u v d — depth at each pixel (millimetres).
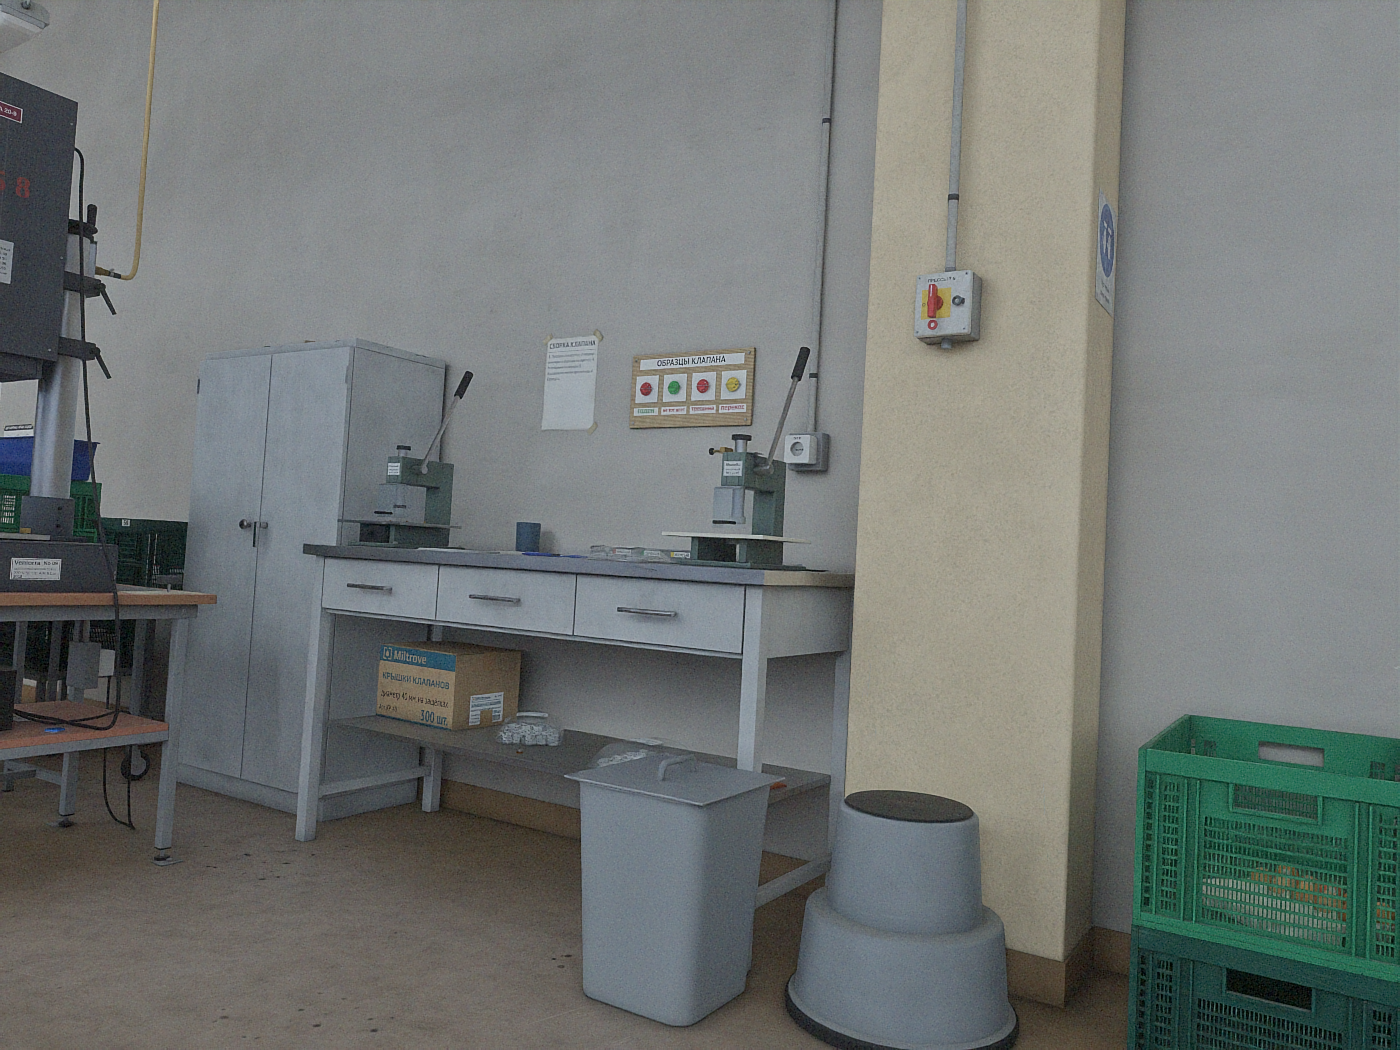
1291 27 2242
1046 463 2184
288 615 3285
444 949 2217
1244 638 2211
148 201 4677
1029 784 2159
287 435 3350
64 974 1991
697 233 3045
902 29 2430
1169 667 2285
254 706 3347
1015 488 2216
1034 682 2167
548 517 3280
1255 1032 1980
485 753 2655
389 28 3858
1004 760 2190
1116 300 2398
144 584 3557
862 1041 1830
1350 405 2136
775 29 2947
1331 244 2174
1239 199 2273
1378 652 2082
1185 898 1684
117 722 2683
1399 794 1535
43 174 2549
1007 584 2211
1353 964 1551
